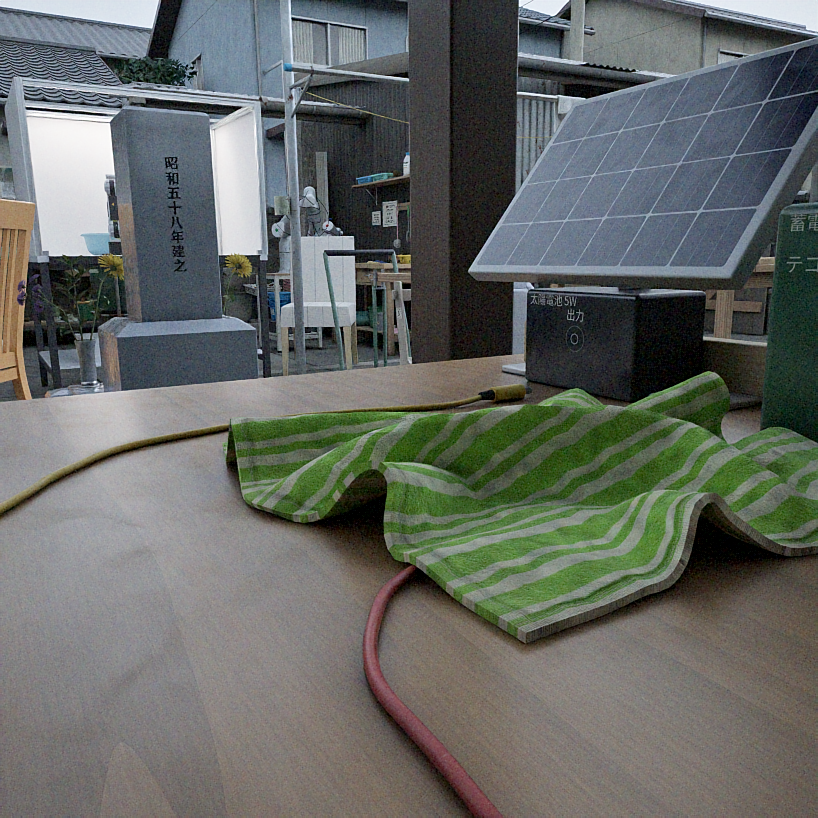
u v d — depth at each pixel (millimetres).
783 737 164
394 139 6704
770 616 217
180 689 184
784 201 447
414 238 1027
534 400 538
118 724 171
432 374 660
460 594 225
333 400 546
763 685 183
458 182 943
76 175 4863
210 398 559
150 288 2222
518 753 159
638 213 530
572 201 601
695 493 250
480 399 525
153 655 200
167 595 235
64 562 261
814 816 141
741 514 279
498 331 1015
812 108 462
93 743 164
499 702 177
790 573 246
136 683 187
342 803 145
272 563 258
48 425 475
